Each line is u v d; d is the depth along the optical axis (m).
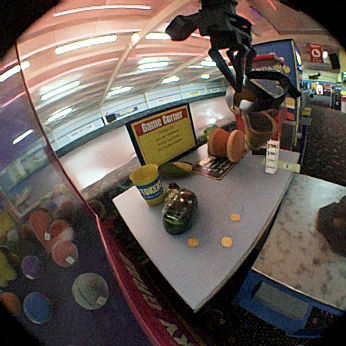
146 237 0.344
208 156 0.608
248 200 0.358
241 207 0.345
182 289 0.215
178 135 0.643
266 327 0.486
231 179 0.456
